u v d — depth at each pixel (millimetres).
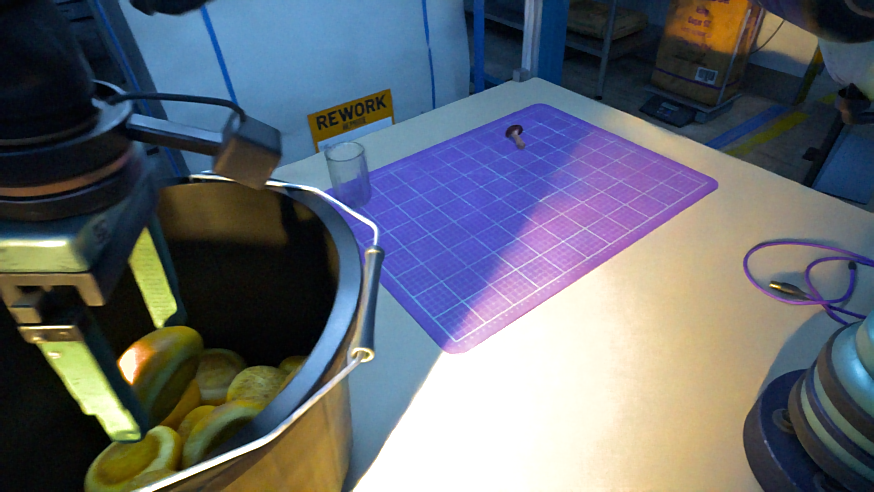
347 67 1206
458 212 834
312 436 346
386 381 592
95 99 217
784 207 801
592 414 545
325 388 280
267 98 1134
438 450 524
